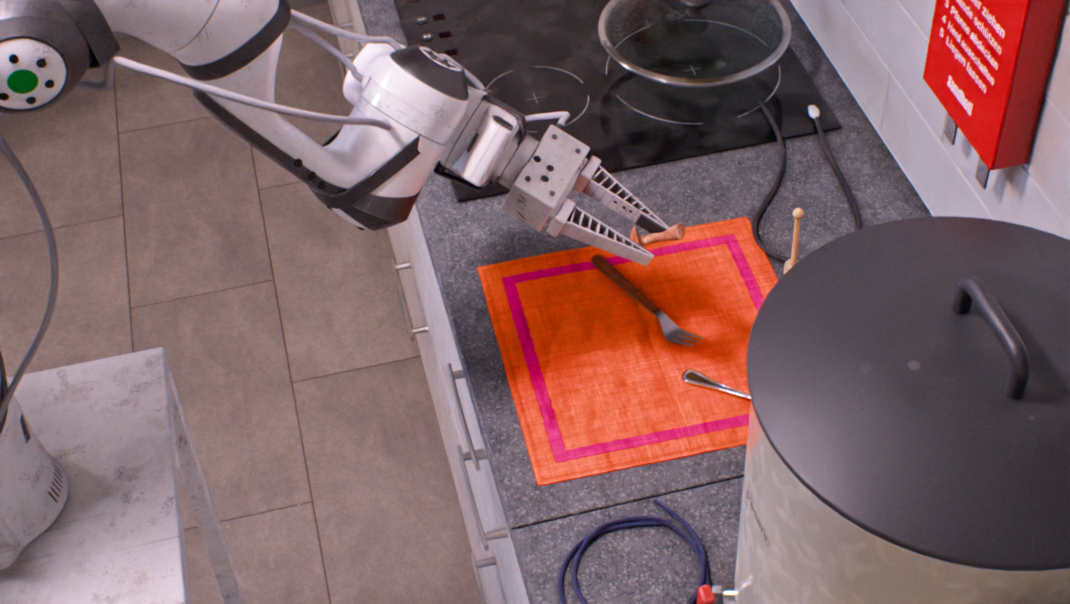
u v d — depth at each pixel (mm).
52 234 1392
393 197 1431
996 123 1523
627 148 1944
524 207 1518
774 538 1167
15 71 1145
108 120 3527
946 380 1094
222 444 2803
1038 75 1480
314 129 3472
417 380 2900
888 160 1916
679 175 1910
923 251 1208
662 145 1946
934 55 1634
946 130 1689
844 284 1186
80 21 1168
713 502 1539
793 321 1166
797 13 2157
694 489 1552
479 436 1908
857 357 1119
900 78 1850
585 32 2133
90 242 3221
